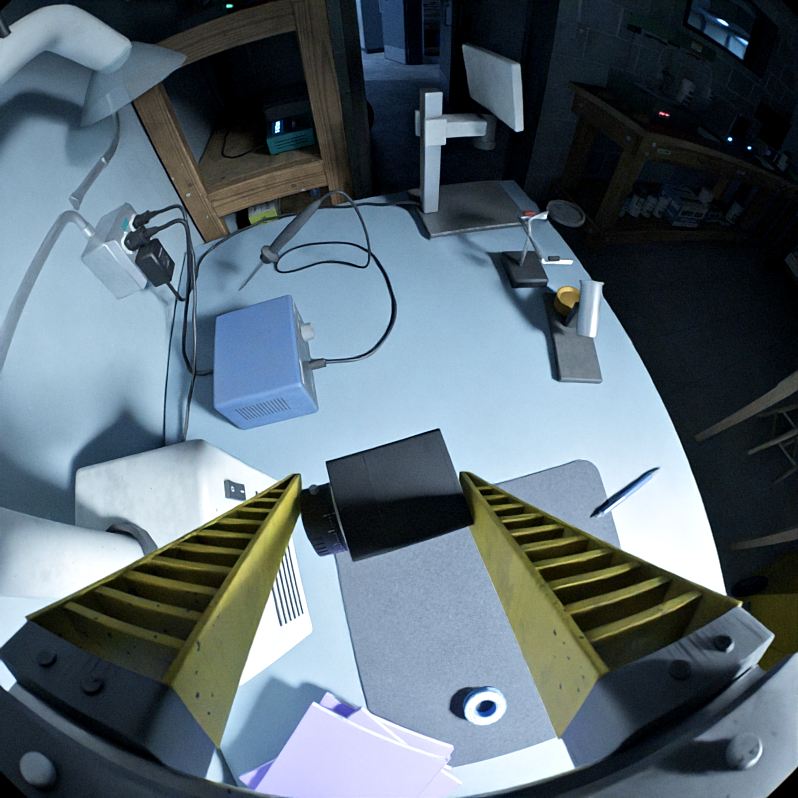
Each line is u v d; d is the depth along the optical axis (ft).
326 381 1.649
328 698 0.967
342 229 2.127
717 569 1.105
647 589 0.174
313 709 0.881
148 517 0.727
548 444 1.465
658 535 1.235
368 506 0.379
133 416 1.368
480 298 1.824
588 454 1.432
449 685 1.045
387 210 2.195
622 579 0.203
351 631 1.163
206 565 0.219
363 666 1.096
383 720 0.937
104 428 1.136
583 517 1.305
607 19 2.656
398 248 2.017
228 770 0.833
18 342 0.700
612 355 1.644
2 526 0.286
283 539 0.340
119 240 1.130
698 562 1.143
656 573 0.190
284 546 0.341
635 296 5.321
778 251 5.226
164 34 1.482
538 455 1.447
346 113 4.168
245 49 2.792
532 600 0.208
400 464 0.399
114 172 1.273
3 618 0.359
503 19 5.185
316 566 1.291
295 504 0.405
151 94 1.304
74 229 1.001
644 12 2.296
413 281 1.893
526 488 1.380
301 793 0.686
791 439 3.518
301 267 1.964
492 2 5.051
